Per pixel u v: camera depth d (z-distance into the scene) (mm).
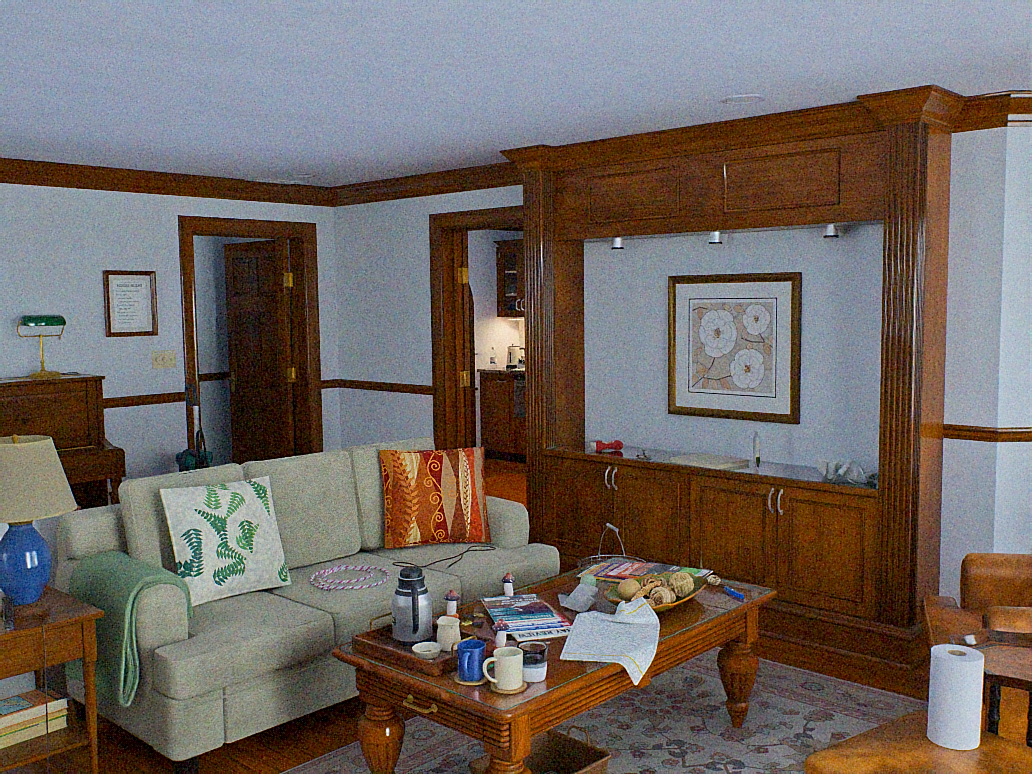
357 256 7188
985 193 4249
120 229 6170
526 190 5536
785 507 4609
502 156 5759
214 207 6630
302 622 3547
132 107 4185
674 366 5360
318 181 6844
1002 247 4220
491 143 5274
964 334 4352
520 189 6062
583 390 5827
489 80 3756
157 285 6367
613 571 3886
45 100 4019
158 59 3368
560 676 2864
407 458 4528
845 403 4749
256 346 7608
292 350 7832
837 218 4430
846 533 4414
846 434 4758
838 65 3584
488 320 9990
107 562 3536
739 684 3625
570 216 5471
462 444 6803
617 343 5649
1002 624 3045
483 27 3023
